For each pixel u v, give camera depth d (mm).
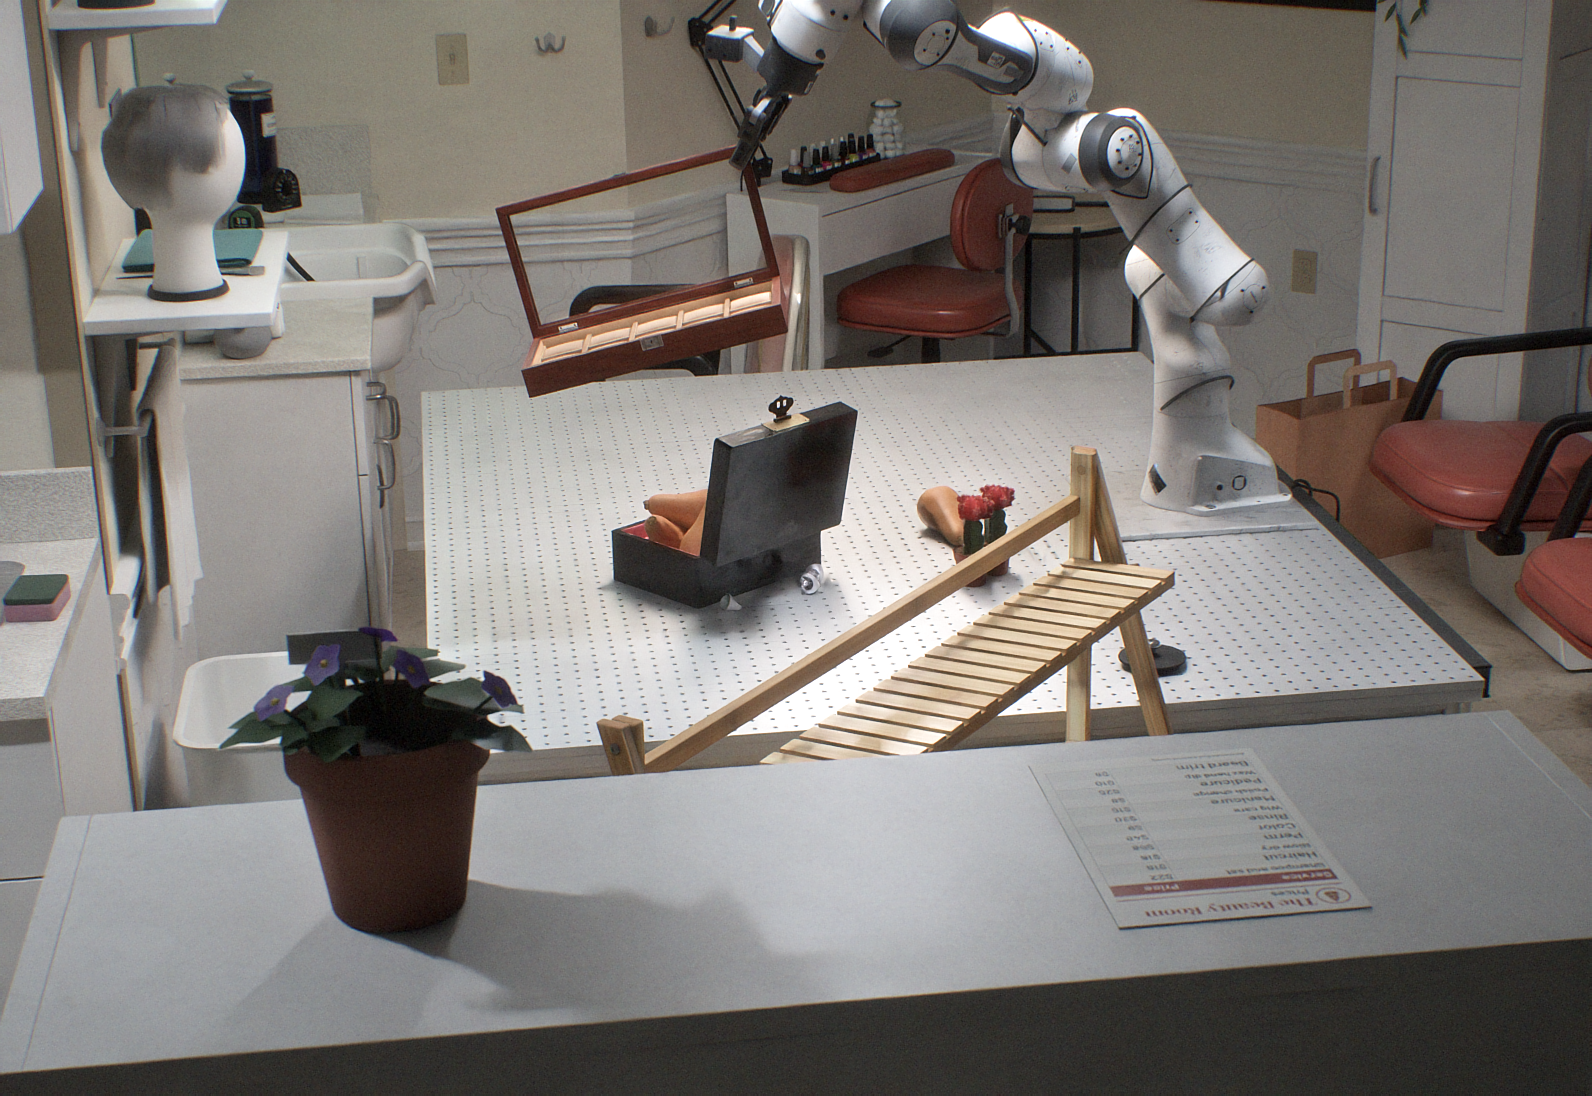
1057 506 2975
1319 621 3413
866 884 1432
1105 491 3009
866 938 1372
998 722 3140
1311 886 1417
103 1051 1277
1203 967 1335
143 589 3984
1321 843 1467
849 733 2558
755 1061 1317
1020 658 2740
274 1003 1319
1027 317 7322
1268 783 1544
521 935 1383
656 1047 1304
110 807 3554
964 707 2607
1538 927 1369
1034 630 2809
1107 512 3011
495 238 6094
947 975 1333
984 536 3609
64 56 3542
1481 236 6104
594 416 4387
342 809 1352
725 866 1456
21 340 3525
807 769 1579
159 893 1438
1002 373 4593
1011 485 3986
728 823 1509
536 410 4428
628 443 4235
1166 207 3629
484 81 5972
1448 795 1526
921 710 2606
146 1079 1271
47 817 3150
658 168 3375
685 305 3422
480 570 3666
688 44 6178
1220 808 1513
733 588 3539
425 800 1354
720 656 3337
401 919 1384
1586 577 4718
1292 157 6751
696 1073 1314
